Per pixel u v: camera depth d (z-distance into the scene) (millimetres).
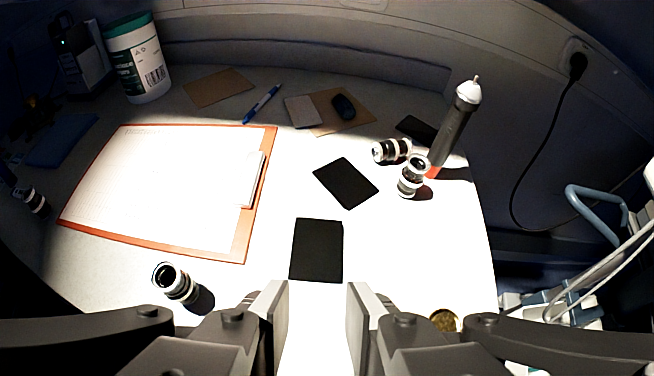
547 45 309
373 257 262
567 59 302
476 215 300
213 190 302
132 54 349
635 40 208
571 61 300
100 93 467
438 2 325
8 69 561
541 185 651
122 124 385
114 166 319
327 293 235
